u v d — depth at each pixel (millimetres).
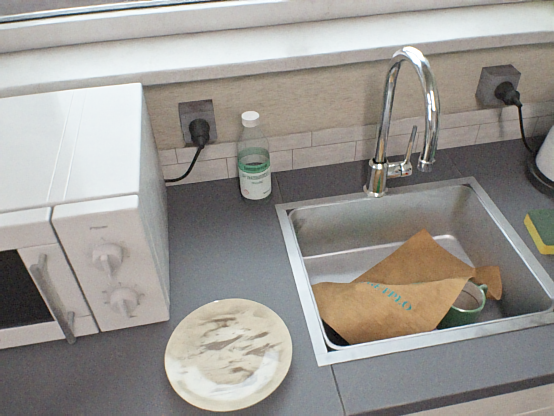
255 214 1061
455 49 1034
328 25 1083
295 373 788
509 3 1157
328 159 1174
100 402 761
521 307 976
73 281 746
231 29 1079
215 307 864
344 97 1093
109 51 1011
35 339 815
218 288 916
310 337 835
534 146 1218
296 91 1061
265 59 973
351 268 1146
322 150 1154
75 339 773
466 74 1114
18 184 719
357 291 973
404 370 788
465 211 1140
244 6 1050
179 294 908
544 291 896
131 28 1037
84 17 1016
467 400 781
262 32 1064
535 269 931
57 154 771
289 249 981
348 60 1004
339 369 791
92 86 941
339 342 1004
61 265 721
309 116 1108
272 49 1003
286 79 1039
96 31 1028
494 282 1051
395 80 920
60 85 929
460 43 1027
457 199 1136
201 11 1041
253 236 1012
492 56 1096
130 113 854
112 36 1040
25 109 872
